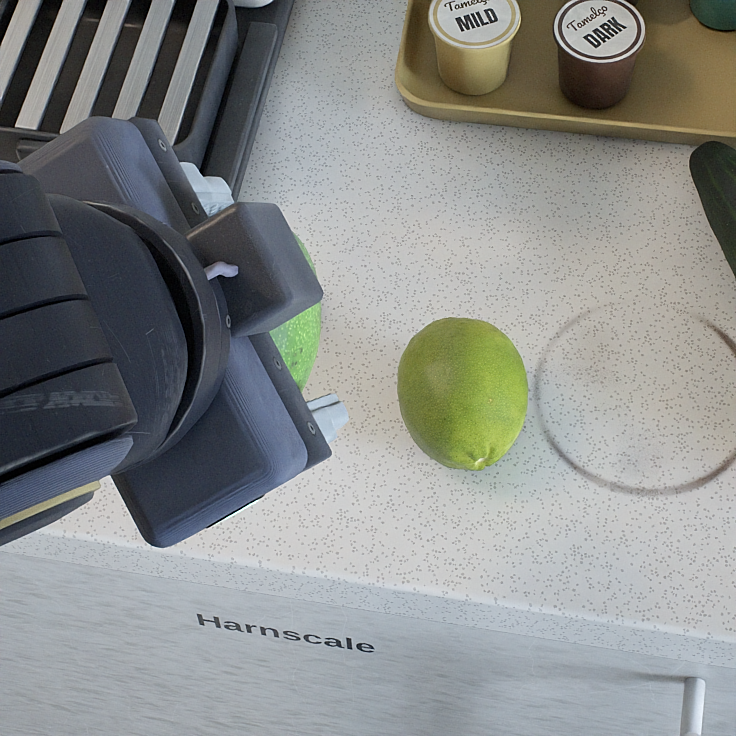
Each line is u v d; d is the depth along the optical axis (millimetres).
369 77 910
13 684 989
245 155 860
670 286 836
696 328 823
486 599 751
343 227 858
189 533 485
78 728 1030
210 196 583
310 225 859
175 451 481
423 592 754
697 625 742
